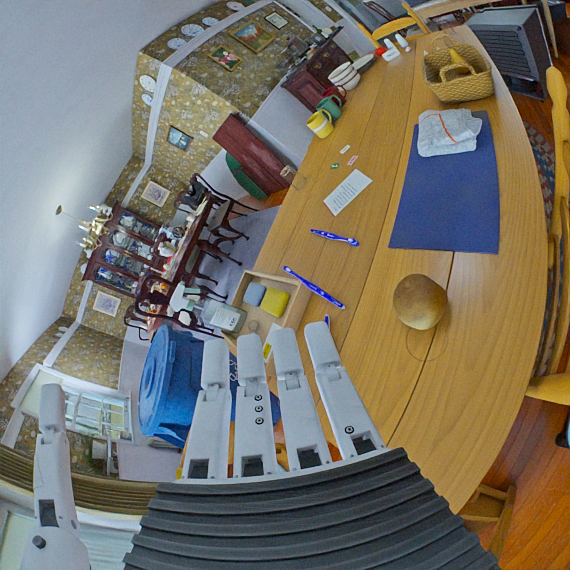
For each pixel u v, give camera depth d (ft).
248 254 9.083
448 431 0.766
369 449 0.207
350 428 0.234
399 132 1.748
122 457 4.524
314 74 5.854
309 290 1.854
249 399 0.303
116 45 2.601
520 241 0.785
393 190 1.593
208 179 12.431
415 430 0.887
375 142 1.967
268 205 9.644
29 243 4.270
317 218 2.221
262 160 7.883
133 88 5.616
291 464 0.204
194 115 6.946
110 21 1.570
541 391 0.470
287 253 2.386
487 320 0.836
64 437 0.182
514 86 2.220
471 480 0.550
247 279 2.684
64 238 7.311
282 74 6.811
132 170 11.970
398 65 2.168
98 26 1.426
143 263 12.326
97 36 1.701
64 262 8.409
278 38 6.313
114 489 2.883
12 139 1.585
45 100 1.868
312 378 1.521
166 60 4.237
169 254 8.793
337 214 2.008
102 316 12.108
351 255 1.697
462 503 0.505
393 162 1.689
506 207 0.879
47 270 6.480
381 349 1.232
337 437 0.242
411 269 1.271
